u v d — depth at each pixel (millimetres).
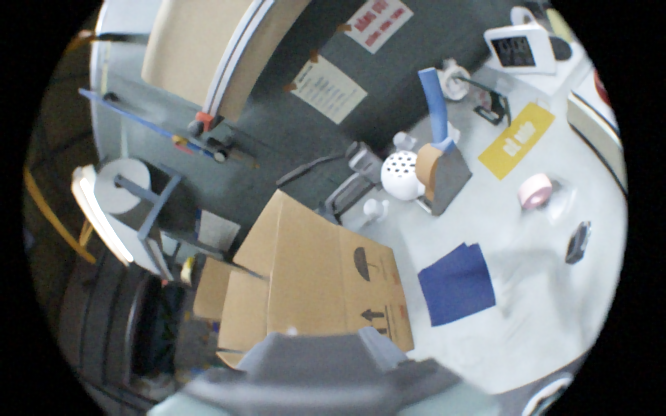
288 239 247
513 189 227
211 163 695
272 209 352
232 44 209
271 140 635
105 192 415
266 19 198
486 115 311
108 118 396
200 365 4931
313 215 322
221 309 820
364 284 305
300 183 798
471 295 232
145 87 378
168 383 2419
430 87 223
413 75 442
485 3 159
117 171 492
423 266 353
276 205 344
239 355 316
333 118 574
